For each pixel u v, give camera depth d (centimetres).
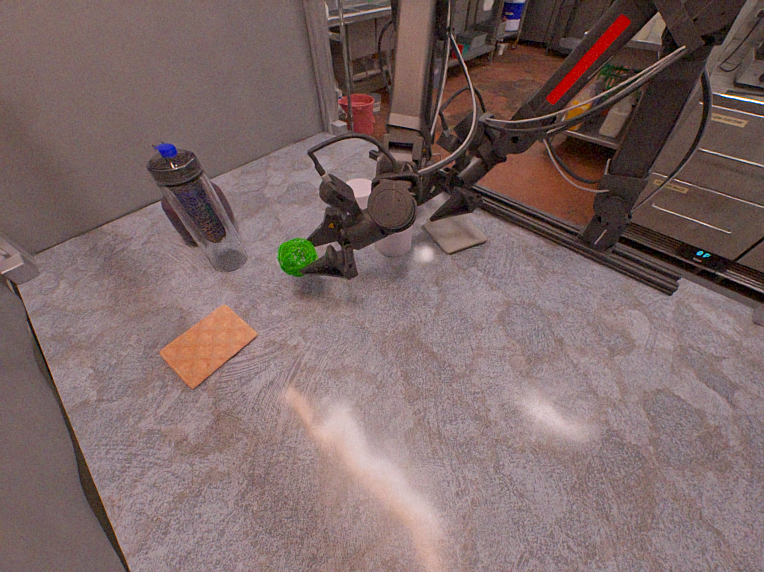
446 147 53.1
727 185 142.6
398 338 49.0
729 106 127.9
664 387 43.8
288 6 73.8
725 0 31.7
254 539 32.6
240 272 58.4
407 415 41.2
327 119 95.4
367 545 32.4
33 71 49.8
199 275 57.8
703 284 57.2
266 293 55.0
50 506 30.0
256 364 46.0
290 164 85.6
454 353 47.3
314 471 36.8
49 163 56.6
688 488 35.7
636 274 56.6
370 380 44.4
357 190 65.9
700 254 169.6
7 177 53.6
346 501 34.9
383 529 33.2
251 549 32.1
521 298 54.5
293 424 40.4
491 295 54.9
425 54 40.5
